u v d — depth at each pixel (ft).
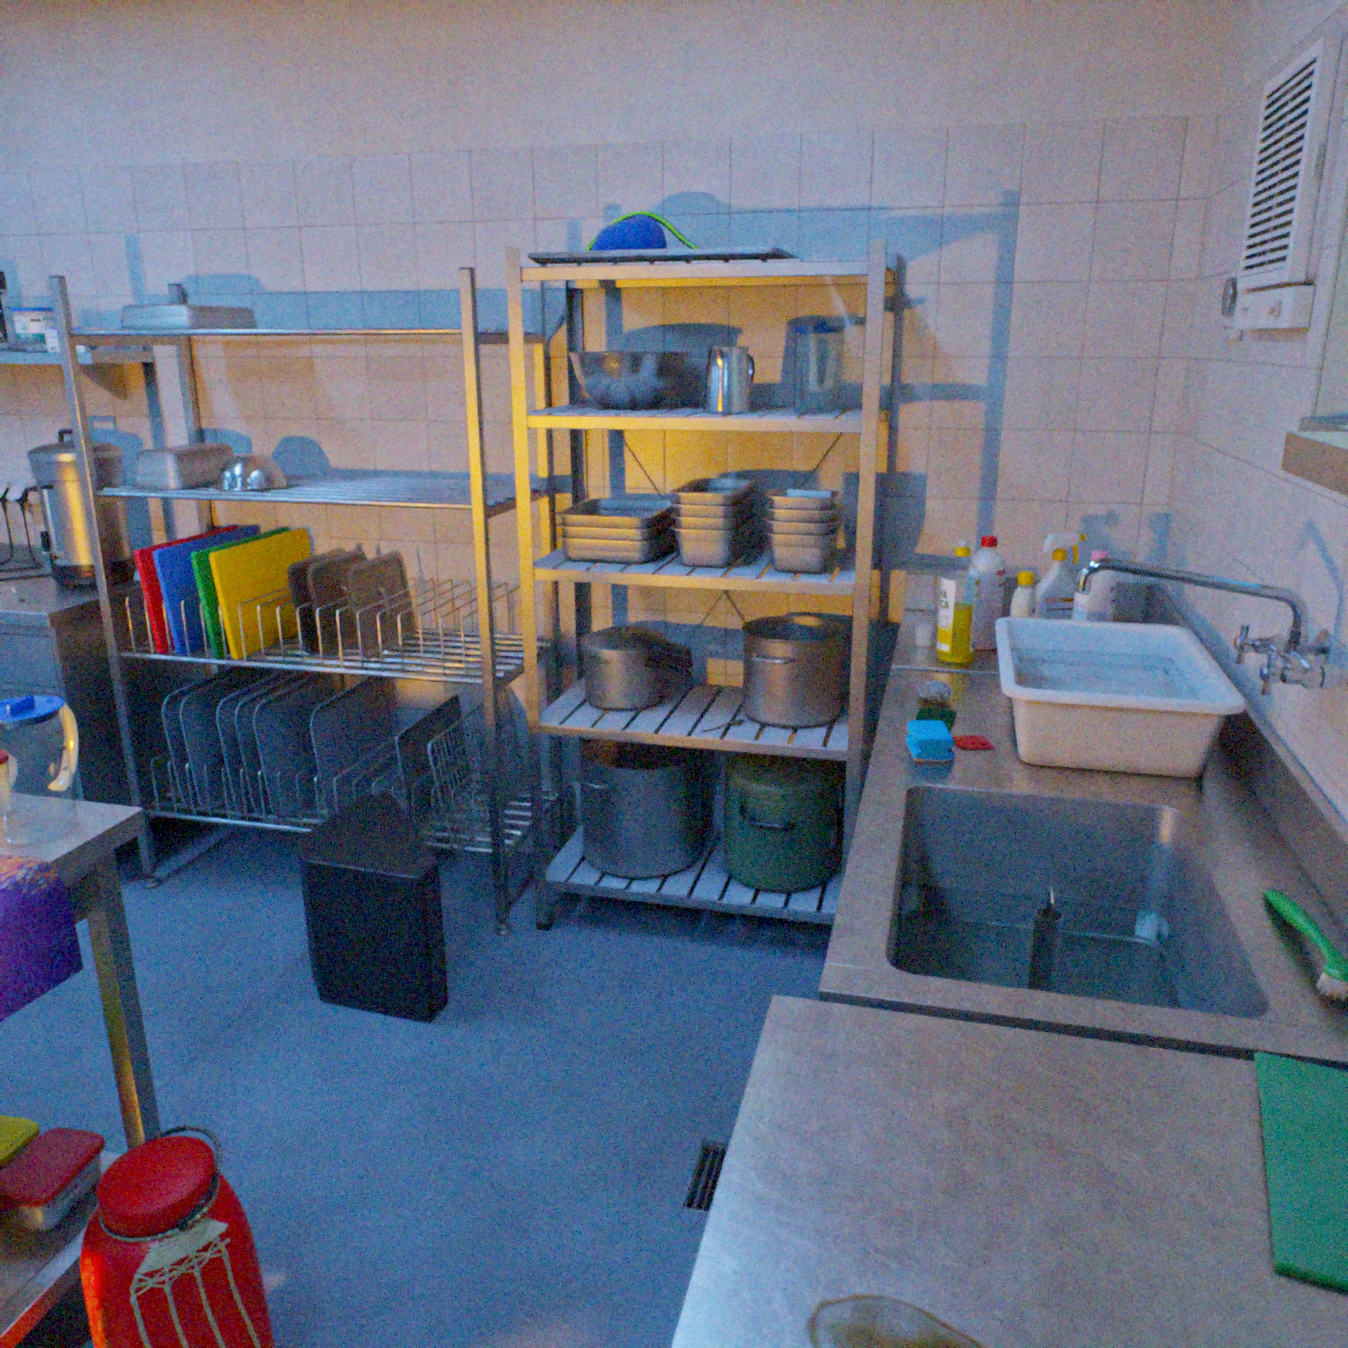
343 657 10.115
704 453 9.931
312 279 10.388
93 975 9.376
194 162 10.348
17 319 10.587
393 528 10.914
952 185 8.823
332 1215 6.795
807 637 9.879
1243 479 6.809
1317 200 5.571
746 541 9.623
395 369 10.436
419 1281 6.317
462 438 10.464
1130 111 8.378
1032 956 5.041
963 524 9.544
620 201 9.493
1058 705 6.029
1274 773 5.518
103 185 10.645
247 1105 7.775
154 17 10.051
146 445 11.343
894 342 9.265
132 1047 5.882
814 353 9.450
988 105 8.601
